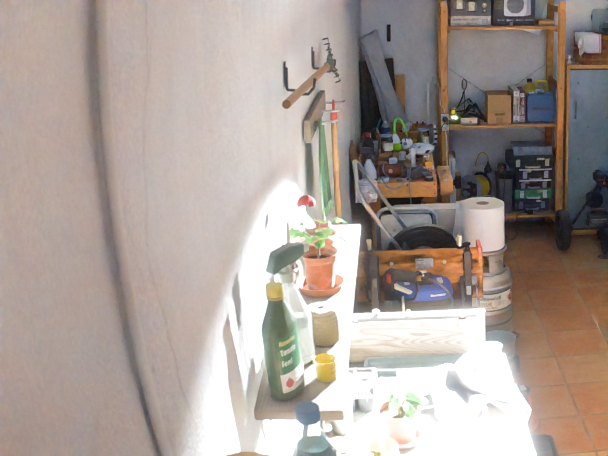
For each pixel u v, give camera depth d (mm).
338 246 2135
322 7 3091
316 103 2684
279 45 1949
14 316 446
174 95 976
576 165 6438
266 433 1455
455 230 4688
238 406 1234
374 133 5449
